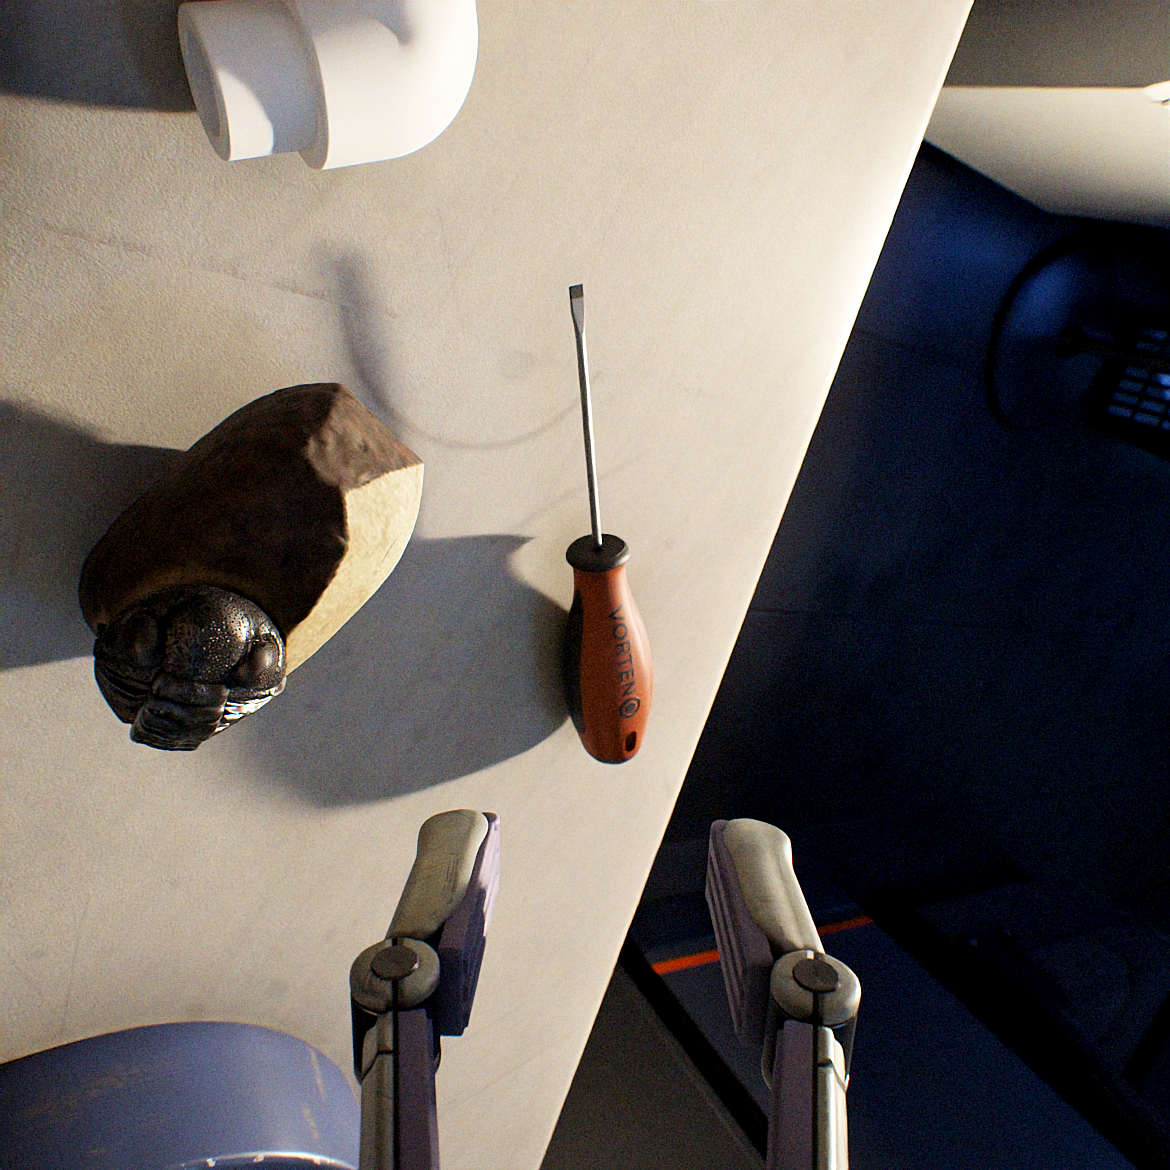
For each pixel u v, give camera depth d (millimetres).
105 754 221
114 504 200
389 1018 116
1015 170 1031
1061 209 1141
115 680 150
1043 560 1881
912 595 1686
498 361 234
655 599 297
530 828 308
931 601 1727
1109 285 1586
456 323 224
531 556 264
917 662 1785
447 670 264
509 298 229
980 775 2114
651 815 339
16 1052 240
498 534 255
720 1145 1172
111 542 165
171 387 196
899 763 1901
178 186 182
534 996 346
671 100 231
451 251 216
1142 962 2022
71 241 177
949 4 264
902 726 1849
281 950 273
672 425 272
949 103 871
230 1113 243
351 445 165
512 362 236
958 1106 1393
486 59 203
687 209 245
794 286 275
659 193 239
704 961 1527
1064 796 2413
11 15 159
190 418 201
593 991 364
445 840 151
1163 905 3248
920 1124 1336
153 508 163
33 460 188
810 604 1541
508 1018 343
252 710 159
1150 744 2584
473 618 262
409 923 133
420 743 270
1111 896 2920
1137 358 1469
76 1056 242
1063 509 1844
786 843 155
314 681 243
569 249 232
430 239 213
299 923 273
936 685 1856
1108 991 1902
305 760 251
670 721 324
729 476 292
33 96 165
